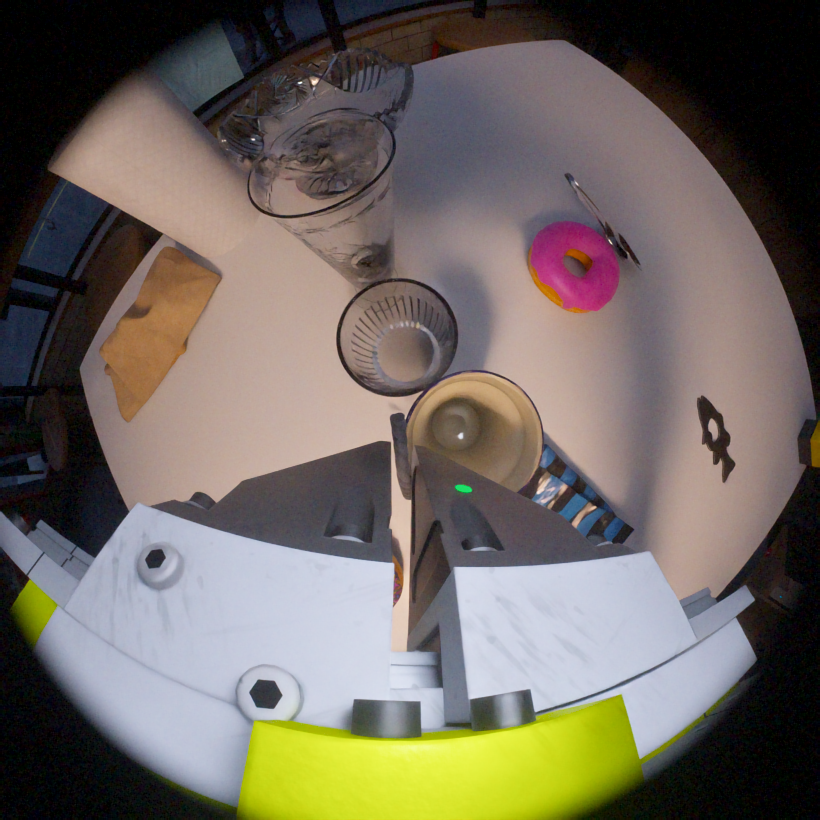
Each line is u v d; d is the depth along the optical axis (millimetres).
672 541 242
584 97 206
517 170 235
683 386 232
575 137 220
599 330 241
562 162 227
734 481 226
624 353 239
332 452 275
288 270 268
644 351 236
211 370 284
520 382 253
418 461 82
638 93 185
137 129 80
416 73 231
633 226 224
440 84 230
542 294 245
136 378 271
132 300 296
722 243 203
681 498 239
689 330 226
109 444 317
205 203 191
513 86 219
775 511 210
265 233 268
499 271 248
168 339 258
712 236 205
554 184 232
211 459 291
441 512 52
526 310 248
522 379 253
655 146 201
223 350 281
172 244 283
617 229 228
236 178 205
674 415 236
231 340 279
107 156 78
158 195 145
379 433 269
